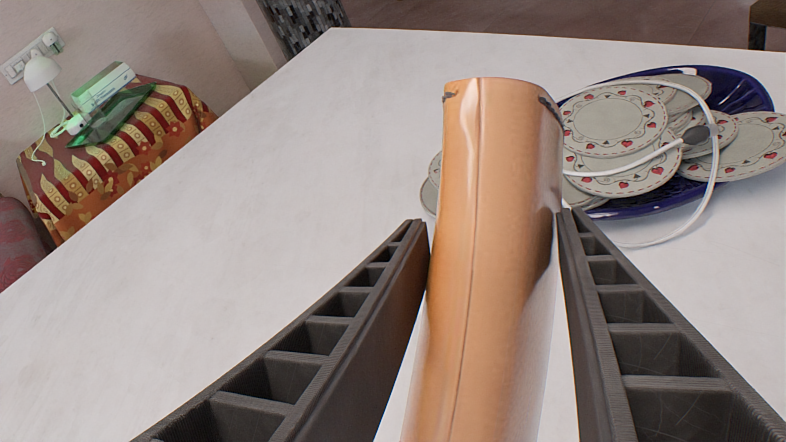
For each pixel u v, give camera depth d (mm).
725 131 311
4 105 1839
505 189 78
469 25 2019
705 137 299
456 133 85
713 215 305
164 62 2035
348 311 81
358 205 578
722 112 344
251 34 1840
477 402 74
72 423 548
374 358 68
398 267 85
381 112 697
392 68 772
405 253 91
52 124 1928
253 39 1854
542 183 80
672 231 312
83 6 1854
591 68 506
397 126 650
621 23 1445
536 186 79
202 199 788
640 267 319
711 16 1208
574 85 505
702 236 301
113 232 863
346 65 868
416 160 577
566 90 507
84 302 740
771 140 276
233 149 860
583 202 353
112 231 868
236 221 693
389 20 2501
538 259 79
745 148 290
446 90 89
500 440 73
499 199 78
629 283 56
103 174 1376
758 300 246
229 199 746
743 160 284
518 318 76
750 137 293
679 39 1232
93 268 804
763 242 267
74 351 657
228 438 59
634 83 400
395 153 611
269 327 510
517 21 1828
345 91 801
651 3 1419
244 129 895
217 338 539
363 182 605
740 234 282
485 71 625
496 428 73
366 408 64
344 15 1542
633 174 327
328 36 1011
